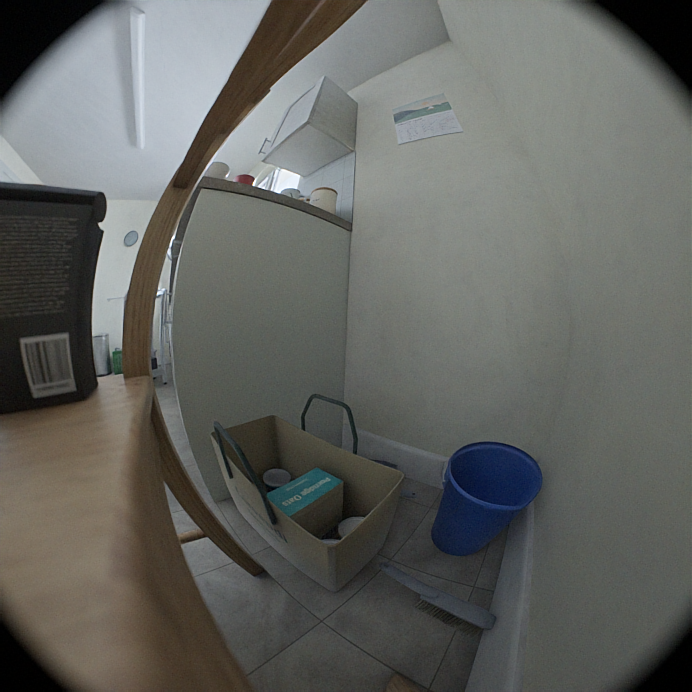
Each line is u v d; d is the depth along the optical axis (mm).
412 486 589
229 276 411
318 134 466
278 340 557
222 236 363
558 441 261
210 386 416
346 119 489
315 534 307
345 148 585
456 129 293
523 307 380
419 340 597
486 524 221
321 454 418
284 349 576
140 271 97
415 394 622
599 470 81
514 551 177
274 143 538
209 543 251
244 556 200
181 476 148
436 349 566
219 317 414
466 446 425
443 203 459
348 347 770
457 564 239
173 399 1063
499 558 205
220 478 432
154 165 612
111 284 1101
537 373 370
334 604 171
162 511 52
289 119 460
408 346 622
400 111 380
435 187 456
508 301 408
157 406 138
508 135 187
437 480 565
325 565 175
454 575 208
